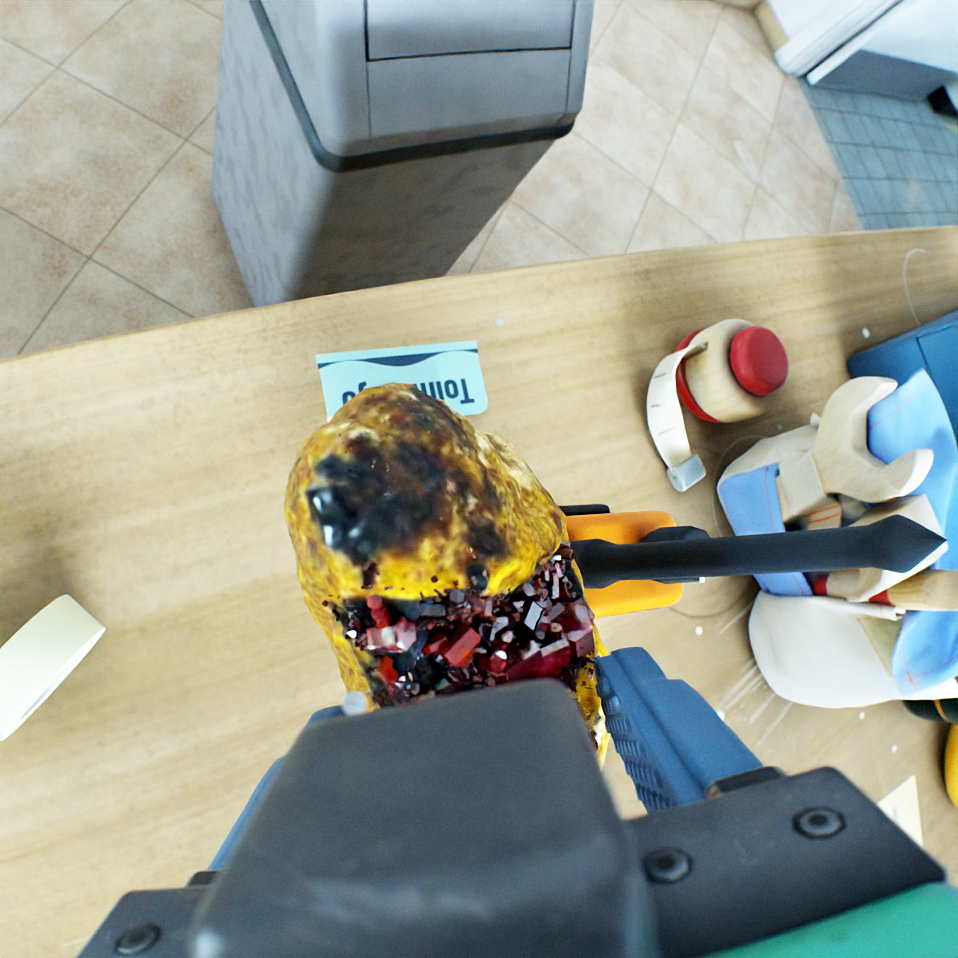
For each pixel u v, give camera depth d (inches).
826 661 12.80
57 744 9.02
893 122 93.64
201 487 10.63
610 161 64.77
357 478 3.70
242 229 42.05
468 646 4.00
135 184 45.46
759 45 81.46
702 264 16.24
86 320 42.63
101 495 9.96
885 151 90.03
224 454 10.87
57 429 9.84
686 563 5.34
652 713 3.75
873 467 10.81
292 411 11.47
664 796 3.16
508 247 57.65
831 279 18.48
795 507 12.61
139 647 9.80
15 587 9.19
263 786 3.71
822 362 17.54
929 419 11.93
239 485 10.88
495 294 13.57
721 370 13.68
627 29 70.49
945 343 15.07
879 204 85.59
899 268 20.36
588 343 14.30
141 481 10.25
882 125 91.63
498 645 4.35
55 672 7.53
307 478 3.80
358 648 4.00
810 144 81.05
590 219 62.12
